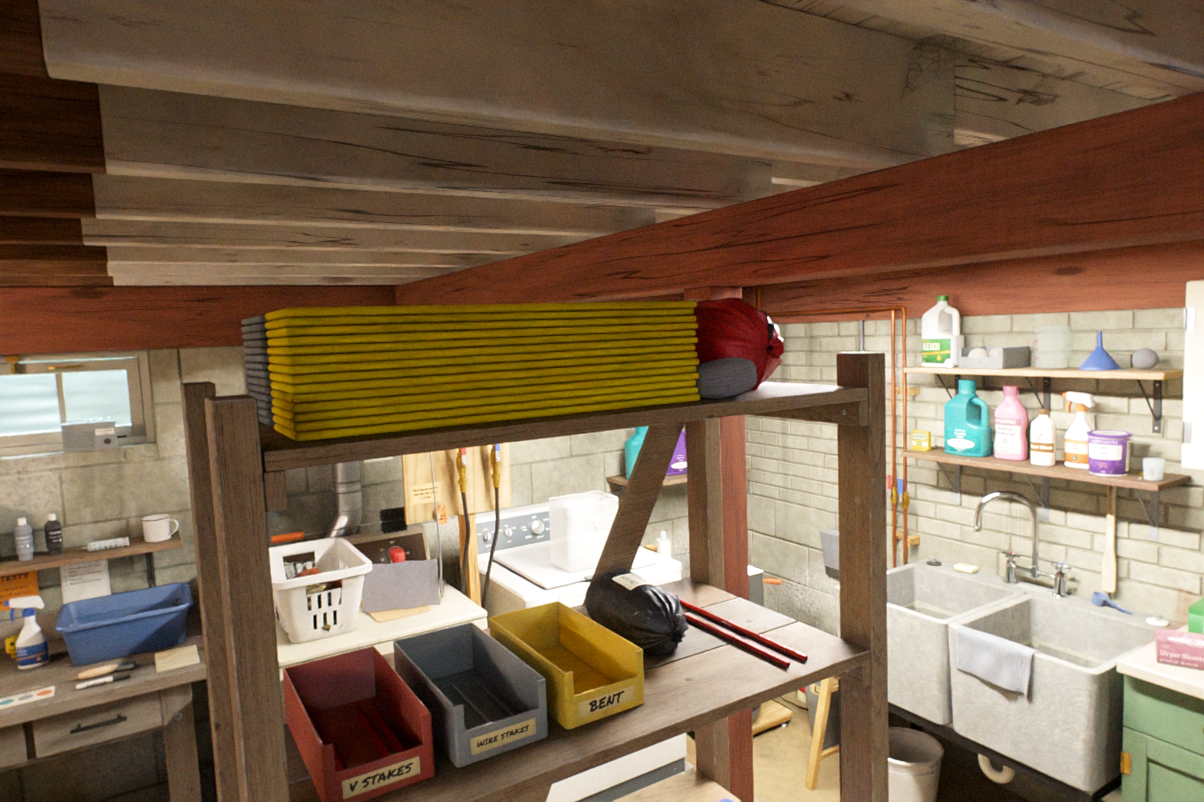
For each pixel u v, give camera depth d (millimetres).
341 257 2290
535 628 1208
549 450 3713
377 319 807
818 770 3066
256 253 2168
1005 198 1012
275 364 847
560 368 917
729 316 1137
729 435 1625
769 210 1377
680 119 934
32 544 2576
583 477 3822
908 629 2629
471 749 903
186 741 2448
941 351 2940
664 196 1420
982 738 2437
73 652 2430
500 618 1175
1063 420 2723
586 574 2912
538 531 3321
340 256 2288
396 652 1077
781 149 1024
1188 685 1968
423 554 3096
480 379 864
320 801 843
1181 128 841
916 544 3285
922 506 3243
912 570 3118
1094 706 2140
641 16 897
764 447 4037
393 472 3318
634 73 896
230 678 744
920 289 3164
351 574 2435
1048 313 2743
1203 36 773
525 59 823
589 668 1141
